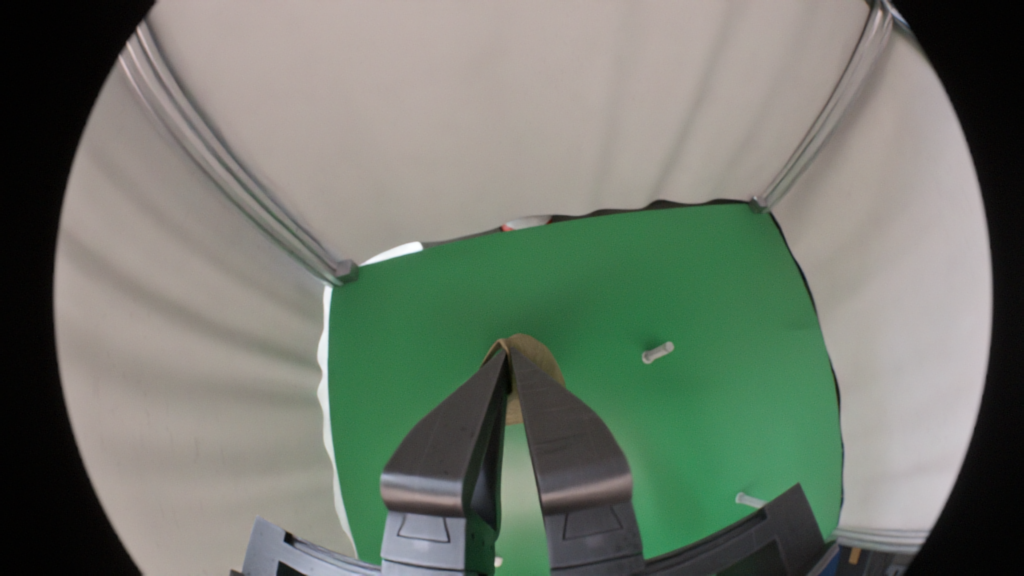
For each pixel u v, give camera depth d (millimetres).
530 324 467
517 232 540
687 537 300
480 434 64
